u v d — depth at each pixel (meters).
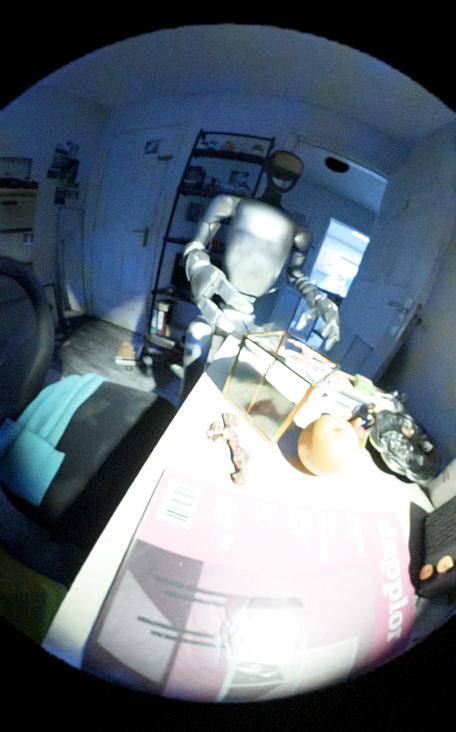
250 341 0.203
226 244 0.518
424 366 0.498
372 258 0.873
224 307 0.613
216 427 0.198
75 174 0.912
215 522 0.118
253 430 0.220
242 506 0.134
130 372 1.298
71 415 0.389
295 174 0.373
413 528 0.119
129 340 1.655
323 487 0.169
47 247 1.100
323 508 0.142
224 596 0.071
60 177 0.805
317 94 0.383
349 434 0.158
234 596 0.072
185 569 0.083
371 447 0.240
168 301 1.427
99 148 0.891
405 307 0.542
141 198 1.145
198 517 0.118
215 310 0.365
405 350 0.624
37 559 0.252
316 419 0.188
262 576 0.086
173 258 1.351
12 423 0.263
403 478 0.191
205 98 0.601
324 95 0.369
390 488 0.175
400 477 0.193
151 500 0.123
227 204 0.422
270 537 0.114
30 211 0.574
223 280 0.340
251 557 0.099
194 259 0.395
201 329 0.604
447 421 0.337
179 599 0.064
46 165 0.608
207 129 0.776
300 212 2.028
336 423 0.172
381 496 0.163
